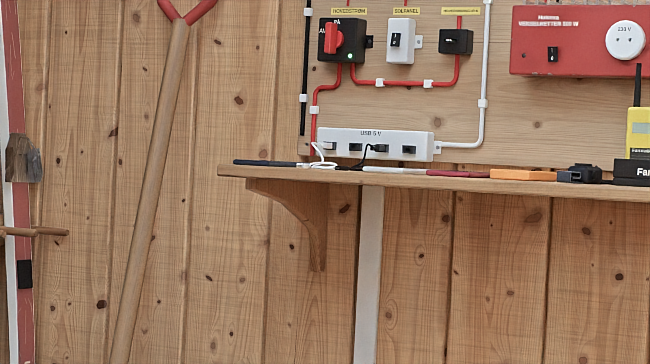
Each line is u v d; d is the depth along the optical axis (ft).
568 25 7.683
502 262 8.118
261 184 7.983
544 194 7.067
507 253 8.105
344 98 8.534
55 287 9.584
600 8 7.602
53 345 9.587
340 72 8.521
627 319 7.782
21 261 9.398
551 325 7.995
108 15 9.405
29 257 9.490
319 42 8.465
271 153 8.834
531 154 7.988
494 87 8.094
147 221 8.707
